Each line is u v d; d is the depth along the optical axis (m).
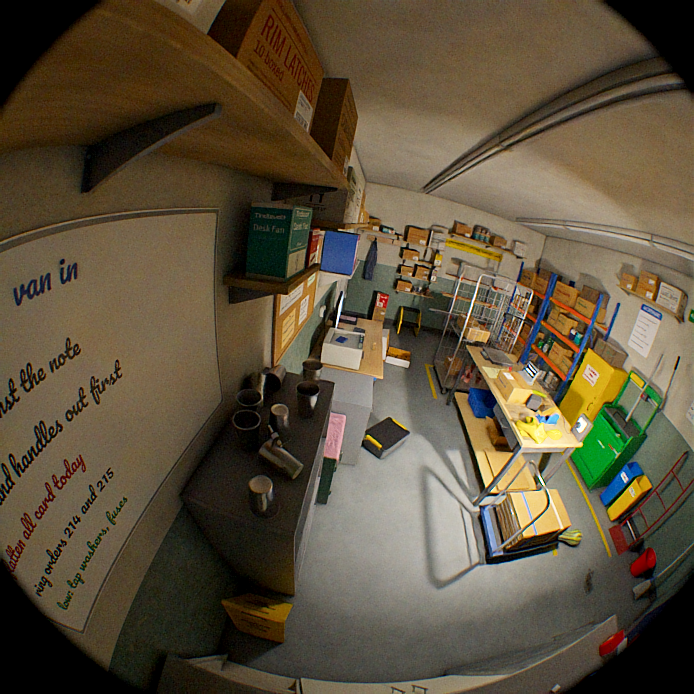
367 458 2.275
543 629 0.557
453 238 4.672
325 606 0.998
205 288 0.587
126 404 0.354
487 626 0.770
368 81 0.917
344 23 0.452
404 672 0.521
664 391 1.346
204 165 0.436
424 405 3.153
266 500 0.527
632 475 1.317
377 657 0.651
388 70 0.778
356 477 2.057
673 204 0.496
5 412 0.087
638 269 1.934
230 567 0.870
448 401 3.191
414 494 1.948
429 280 4.773
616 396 2.166
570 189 1.438
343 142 0.621
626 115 0.299
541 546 1.226
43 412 0.161
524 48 0.331
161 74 0.079
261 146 0.326
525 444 1.461
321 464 1.434
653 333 1.659
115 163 0.172
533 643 0.469
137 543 0.317
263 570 0.766
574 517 1.531
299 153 0.368
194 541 0.581
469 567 1.283
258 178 0.701
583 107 0.402
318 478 1.476
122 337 0.336
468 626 0.808
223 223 0.597
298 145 0.317
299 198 0.970
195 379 0.607
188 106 0.147
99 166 0.171
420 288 4.964
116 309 0.312
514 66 0.461
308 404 0.906
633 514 1.146
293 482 0.682
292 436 0.851
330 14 0.397
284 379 1.140
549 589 0.903
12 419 0.098
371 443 2.313
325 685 0.348
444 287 5.084
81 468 0.220
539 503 1.413
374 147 2.175
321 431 0.899
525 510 1.372
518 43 0.321
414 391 3.406
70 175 0.146
